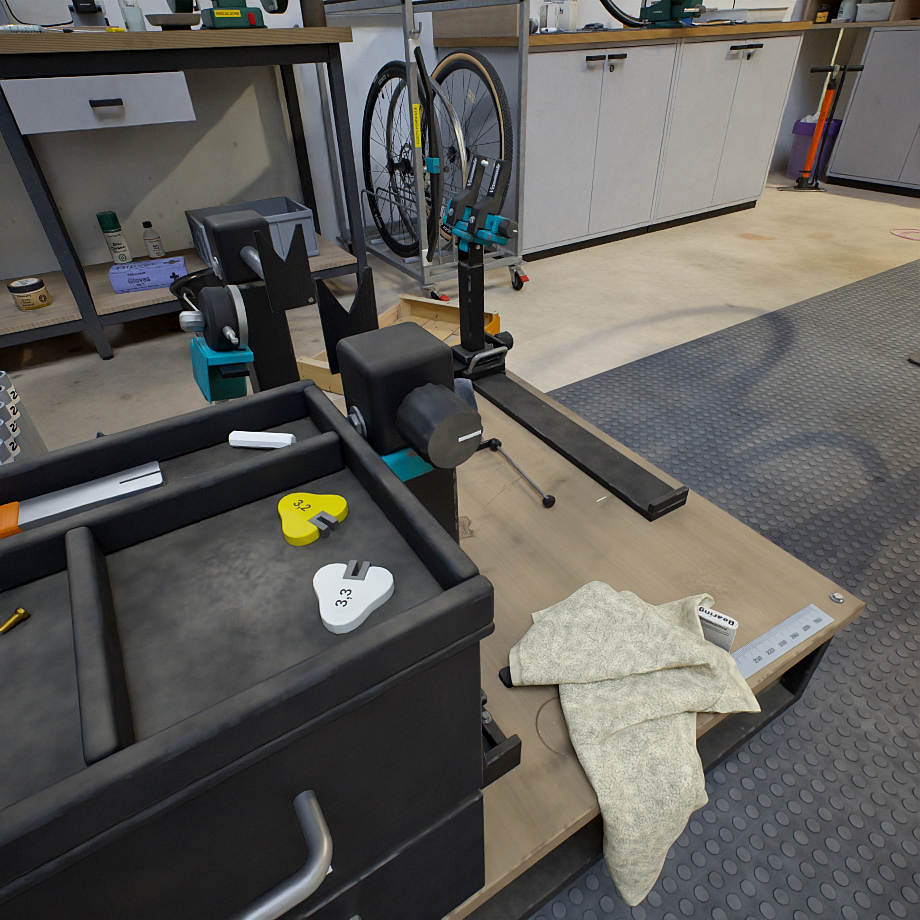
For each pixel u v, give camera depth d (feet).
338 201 8.678
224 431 1.312
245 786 0.792
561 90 7.644
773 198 11.467
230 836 0.829
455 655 0.909
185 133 7.432
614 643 1.914
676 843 2.490
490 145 8.155
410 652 0.819
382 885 1.180
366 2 6.149
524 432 3.278
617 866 1.813
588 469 2.919
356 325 1.395
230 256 2.067
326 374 5.643
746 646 2.104
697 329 6.686
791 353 6.108
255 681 0.833
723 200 10.297
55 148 6.859
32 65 5.091
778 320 6.781
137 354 6.600
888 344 6.202
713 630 2.038
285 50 5.982
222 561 1.027
